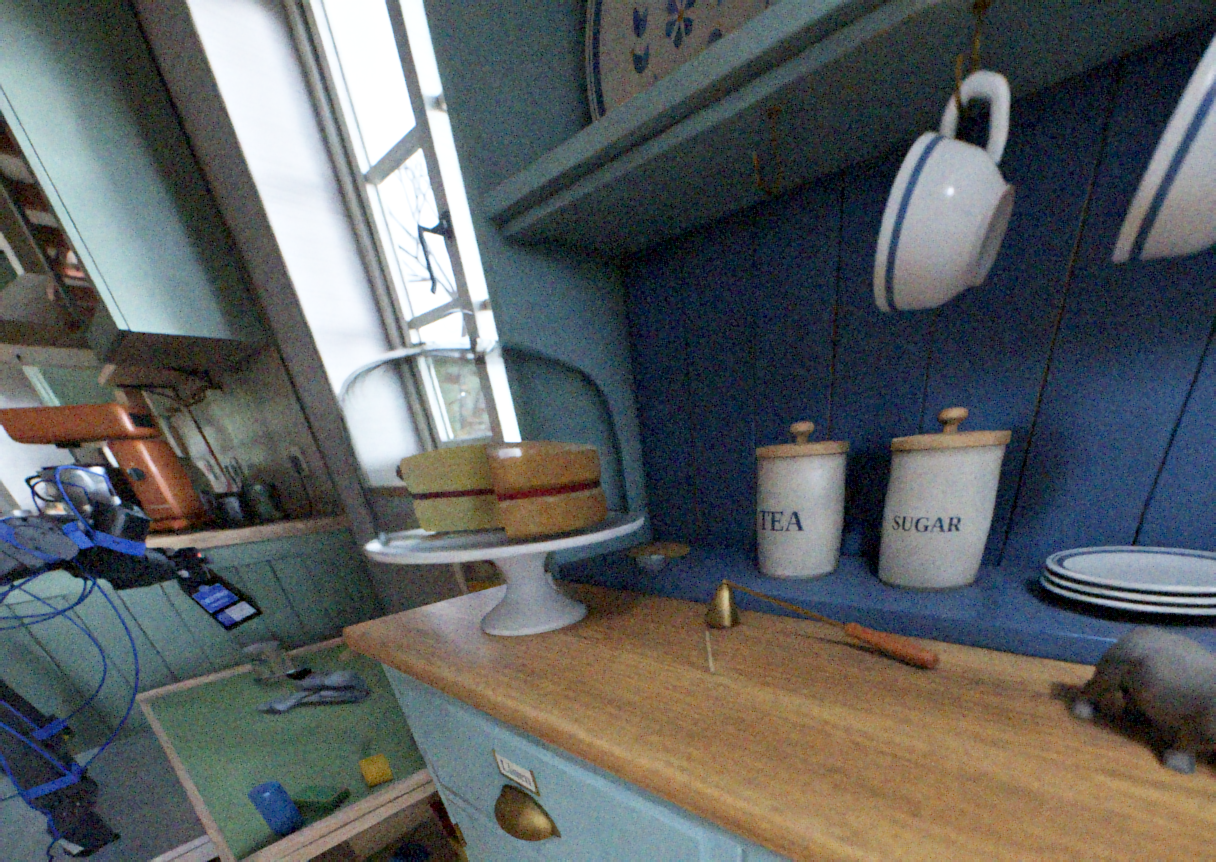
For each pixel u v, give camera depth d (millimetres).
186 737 1034
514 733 430
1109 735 273
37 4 999
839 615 453
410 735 911
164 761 1148
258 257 1246
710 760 276
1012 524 502
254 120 1085
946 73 347
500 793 524
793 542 509
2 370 4415
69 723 1283
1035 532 493
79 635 1257
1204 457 402
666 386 677
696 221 547
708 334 609
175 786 1050
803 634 445
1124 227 260
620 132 390
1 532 703
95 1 1047
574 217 489
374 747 946
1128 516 446
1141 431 417
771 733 298
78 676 1274
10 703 1002
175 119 1165
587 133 406
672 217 533
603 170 427
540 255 560
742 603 517
